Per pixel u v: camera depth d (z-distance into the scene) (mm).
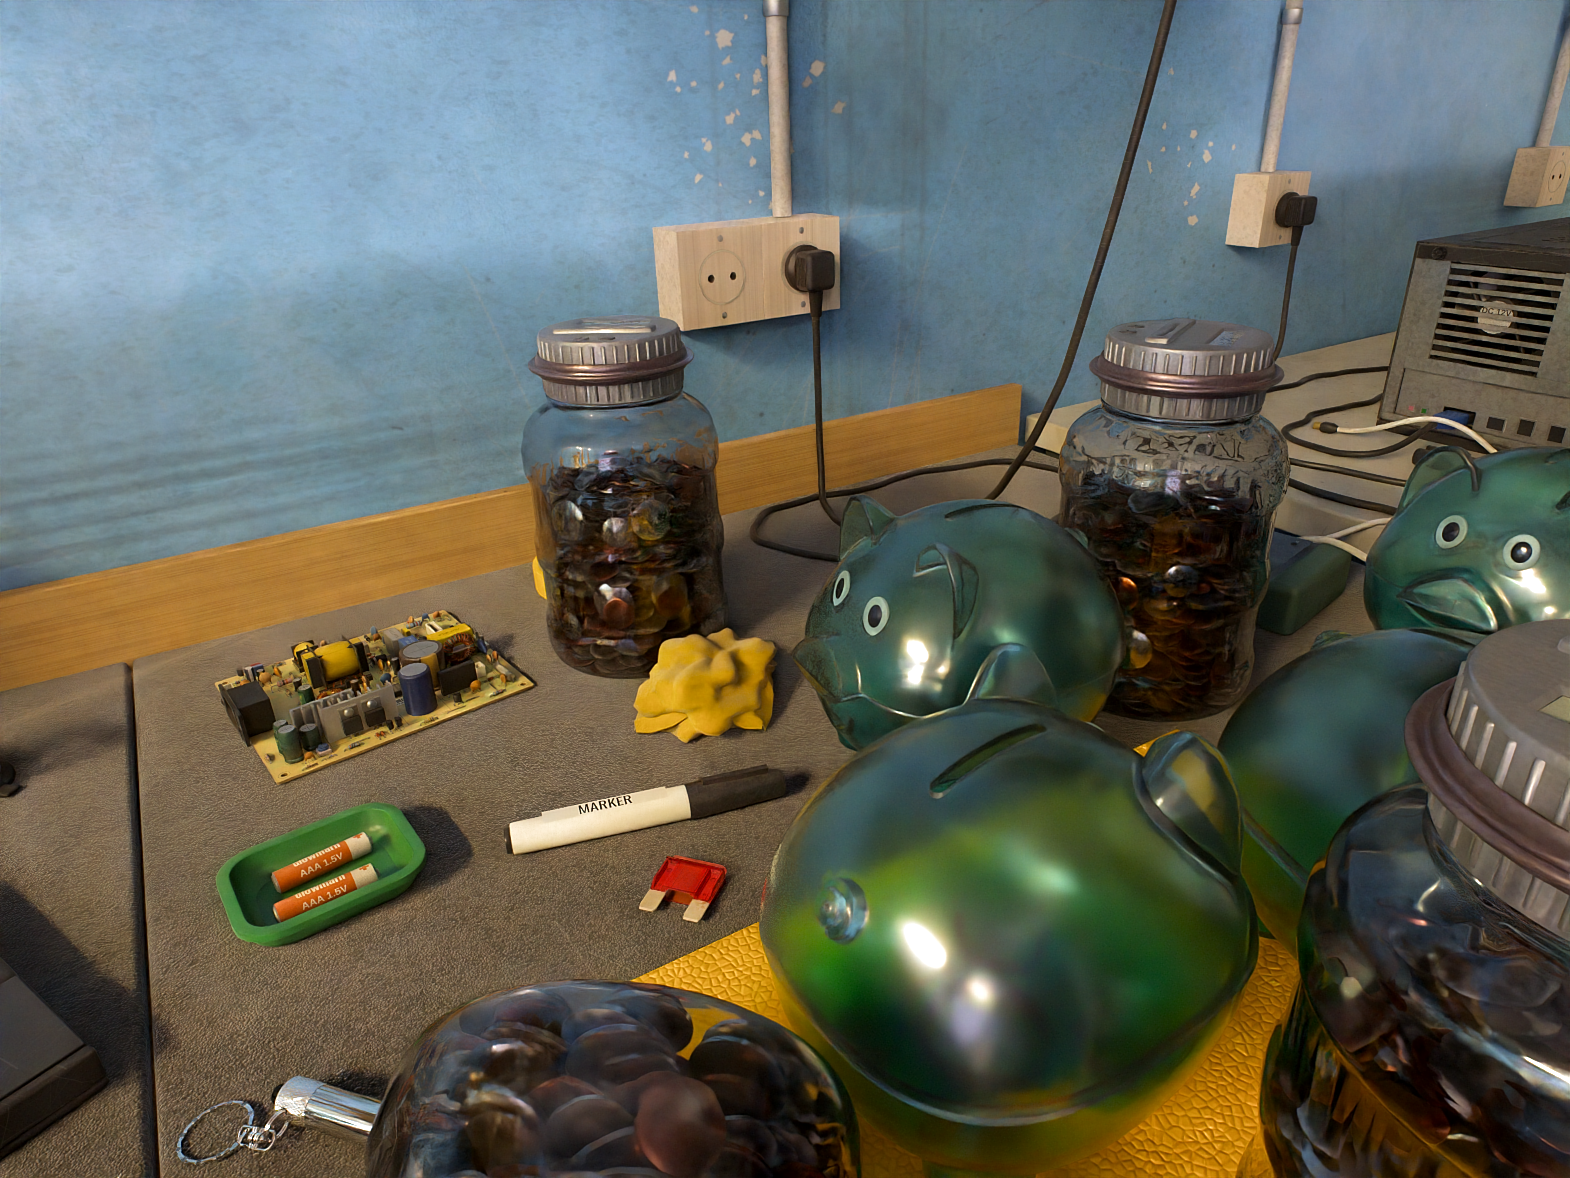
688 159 788
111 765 563
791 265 810
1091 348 1095
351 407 722
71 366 628
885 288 927
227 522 706
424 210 702
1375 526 770
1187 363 500
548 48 707
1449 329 919
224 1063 382
